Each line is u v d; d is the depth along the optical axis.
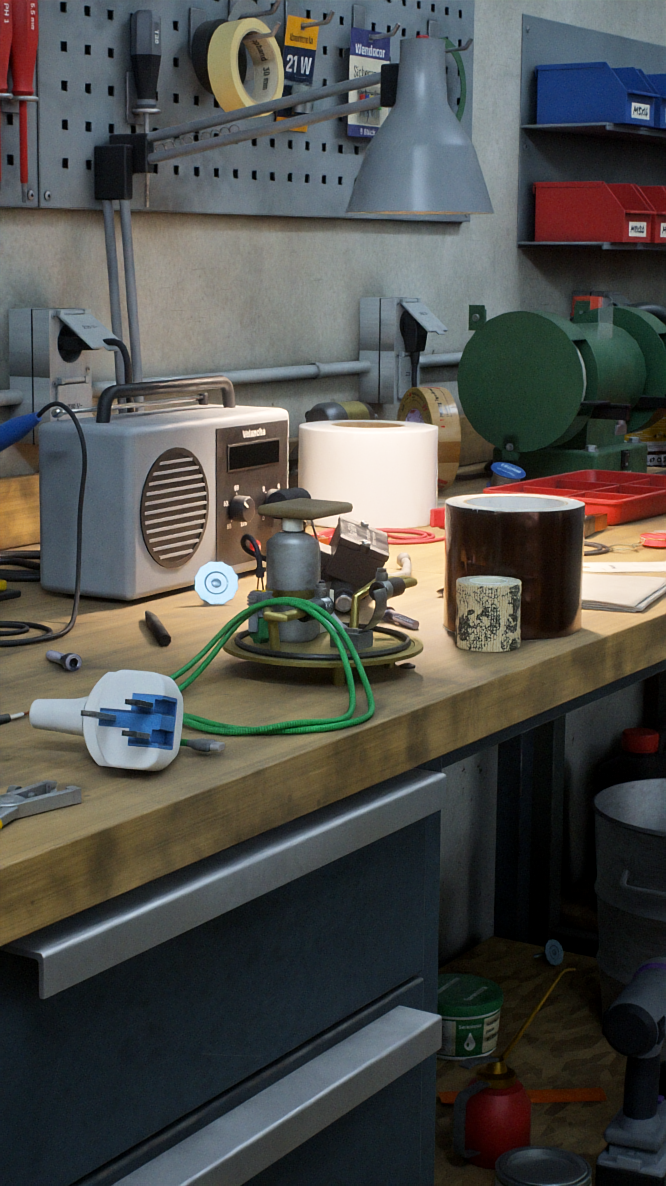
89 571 1.680
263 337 2.359
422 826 1.392
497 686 1.399
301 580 1.405
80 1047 1.082
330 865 1.290
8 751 1.184
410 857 1.382
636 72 2.878
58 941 1.011
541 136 2.923
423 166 1.795
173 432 1.693
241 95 2.106
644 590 1.720
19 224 1.975
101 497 1.663
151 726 1.114
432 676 1.400
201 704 1.309
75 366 1.987
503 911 2.936
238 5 2.198
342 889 1.306
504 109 2.821
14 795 1.057
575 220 2.860
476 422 2.527
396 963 1.379
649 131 2.915
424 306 2.546
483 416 2.521
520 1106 2.197
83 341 1.956
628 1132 2.102
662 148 3.302
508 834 2.914
